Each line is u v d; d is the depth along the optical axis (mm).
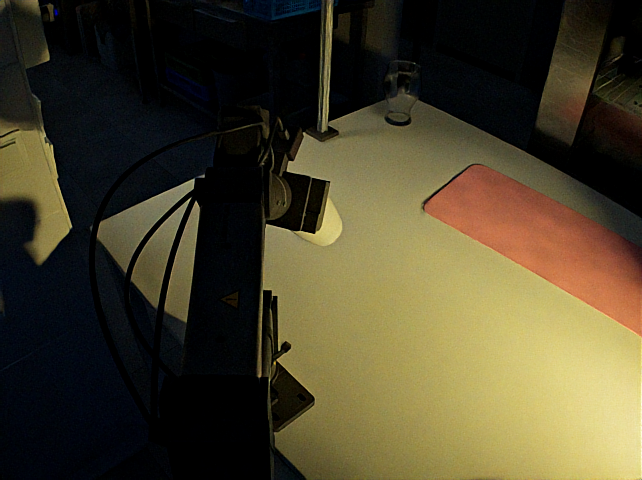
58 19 4001
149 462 1471
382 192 1048
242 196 467
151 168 2719
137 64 3128
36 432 1157
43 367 1078
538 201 1044
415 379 705
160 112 3239
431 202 1024
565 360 727
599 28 971
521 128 3237
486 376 708
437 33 4215
